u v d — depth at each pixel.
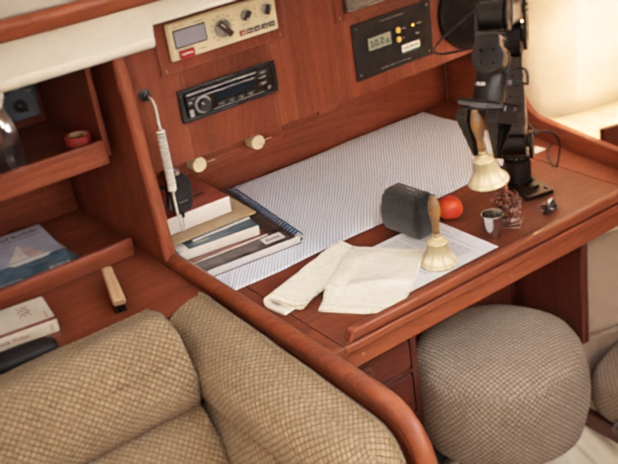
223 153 2.331
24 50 1.747
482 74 1.993
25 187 2.096
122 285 2.183
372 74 2.470
